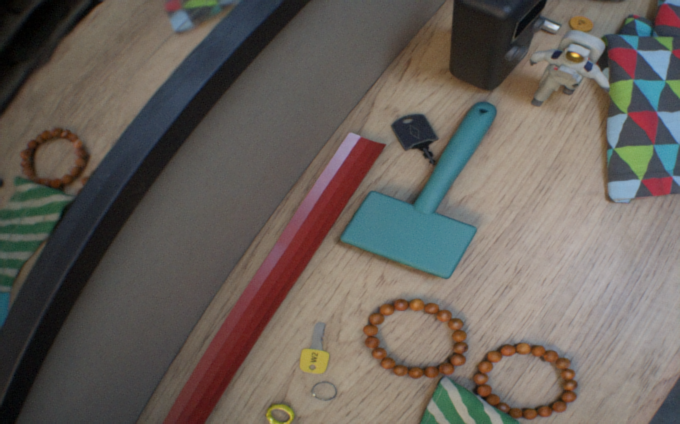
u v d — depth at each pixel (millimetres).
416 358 453
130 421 430
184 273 386
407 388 448
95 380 334
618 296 463
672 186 476
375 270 468
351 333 457
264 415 442
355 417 443
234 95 304
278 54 318
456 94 500
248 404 444
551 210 478
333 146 490
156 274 345
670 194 481
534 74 504
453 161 459
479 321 459
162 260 343
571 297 463
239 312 458
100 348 321
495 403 433
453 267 442
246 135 350
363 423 442
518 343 455
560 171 485
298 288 465
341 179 475
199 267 405
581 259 469
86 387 325
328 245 472
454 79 503
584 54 396
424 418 435
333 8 338
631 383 447
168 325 408
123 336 345
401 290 464
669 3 492
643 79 468
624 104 466
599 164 486
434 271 441
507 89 501
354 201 480
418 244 446
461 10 370
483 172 484
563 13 519
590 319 459
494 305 462
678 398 1298
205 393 443
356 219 450
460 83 502
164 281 362
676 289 463
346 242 448
